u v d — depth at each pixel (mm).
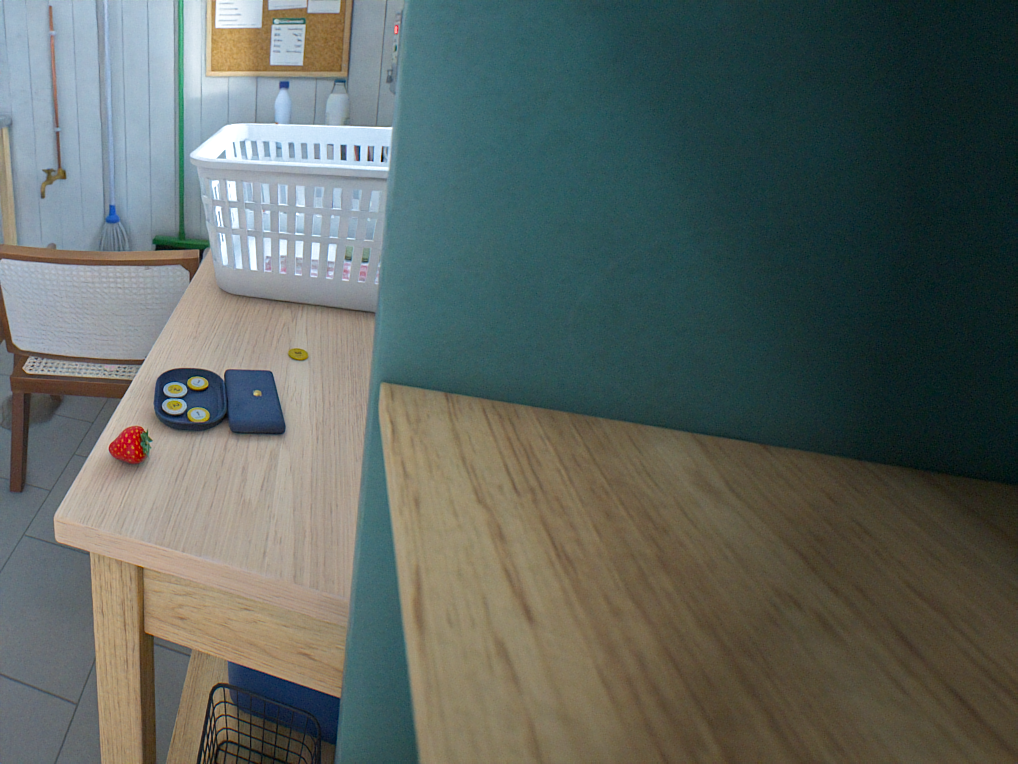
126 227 2650
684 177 234
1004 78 198
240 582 407
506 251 263
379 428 304
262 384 595
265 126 1048
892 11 203
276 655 452
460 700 154
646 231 243
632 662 162
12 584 1301
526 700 154
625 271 249
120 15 2413
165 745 1000
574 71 237
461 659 164
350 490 472
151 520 445
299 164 717
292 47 2208
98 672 505
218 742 830
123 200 2621
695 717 149
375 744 356
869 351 228
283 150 1041
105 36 2401
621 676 159
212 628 466
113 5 2412
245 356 672
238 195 767
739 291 237
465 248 268
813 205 223
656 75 229
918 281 218
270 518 445
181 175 2446
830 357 233
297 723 833
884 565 190
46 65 2582
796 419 242
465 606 179
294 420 559
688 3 220
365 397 593
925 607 176
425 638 170
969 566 190
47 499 1541
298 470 494
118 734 516
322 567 404
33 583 1303
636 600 180
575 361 264
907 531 203
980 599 179
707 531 204
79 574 1323
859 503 215
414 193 269
